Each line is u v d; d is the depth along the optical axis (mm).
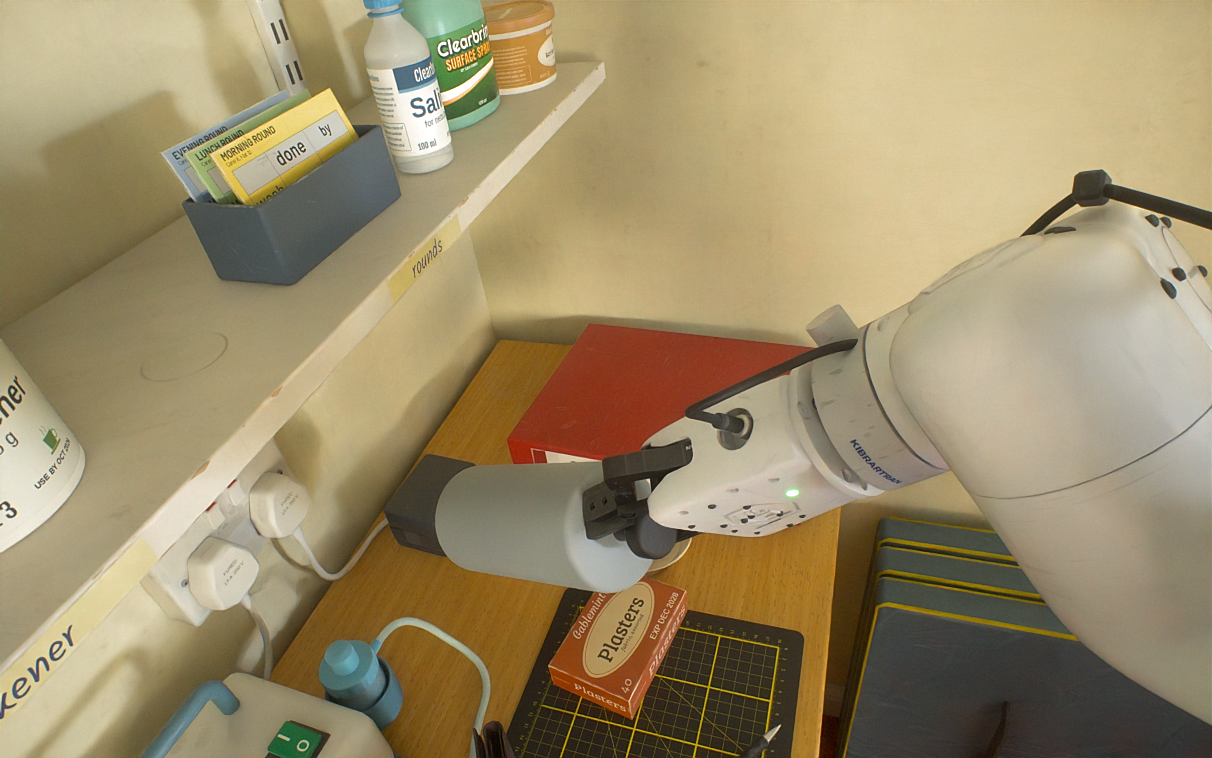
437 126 521
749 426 340
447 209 480
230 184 397
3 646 244
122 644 541
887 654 971
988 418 203
